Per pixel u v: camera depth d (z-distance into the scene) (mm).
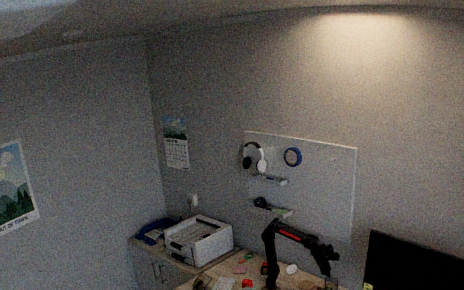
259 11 1718
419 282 1697
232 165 2471
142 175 2917
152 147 2887
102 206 2729
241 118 2226
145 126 2755
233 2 1354
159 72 2478
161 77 2490
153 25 1887
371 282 1872
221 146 2450
